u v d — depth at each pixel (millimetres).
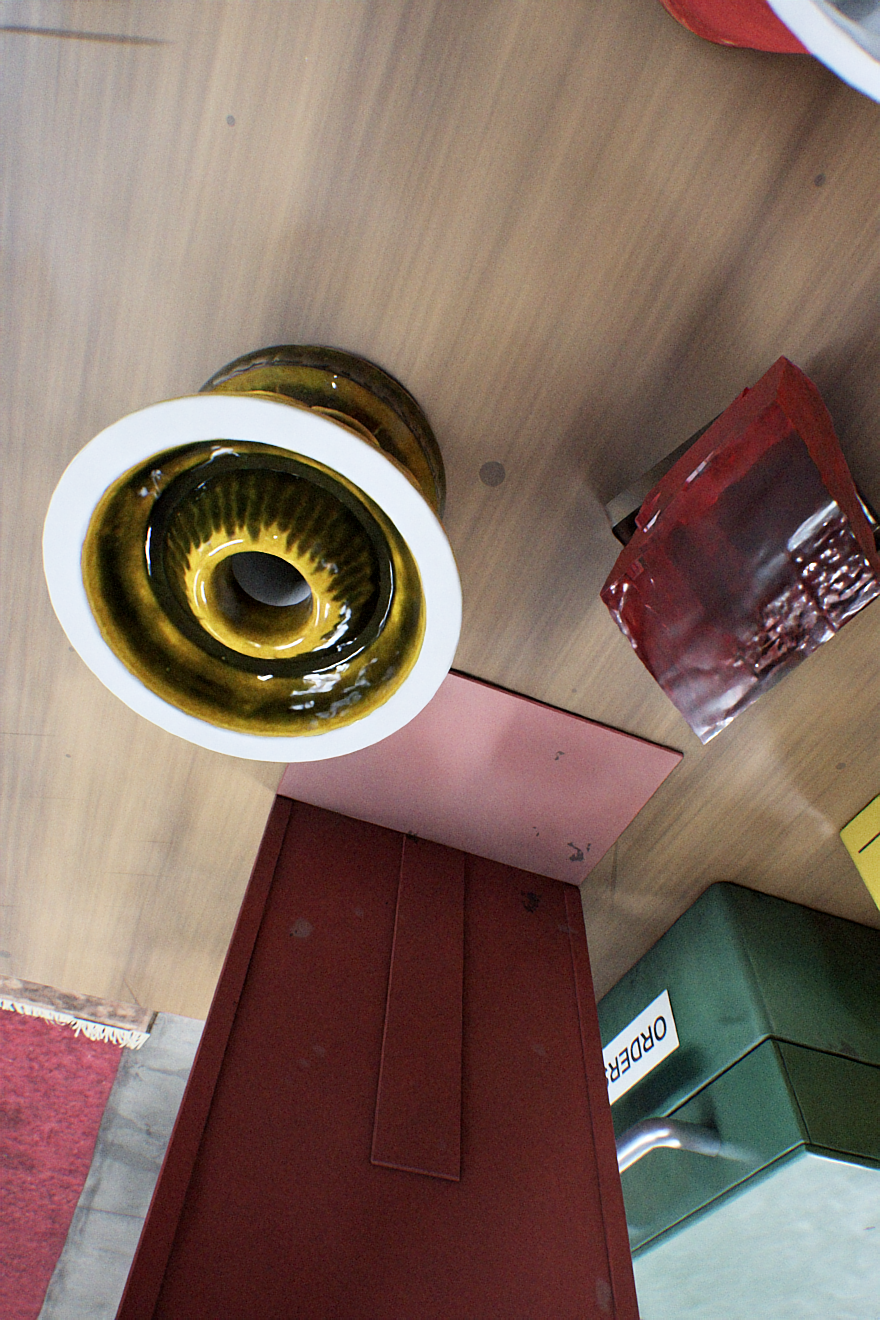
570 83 149
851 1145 215
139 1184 2304
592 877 287
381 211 162
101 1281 2827
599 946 312
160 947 319
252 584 166
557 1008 242
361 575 152
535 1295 177
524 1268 181
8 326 177
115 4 143
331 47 147
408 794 261
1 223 165
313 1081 194
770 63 147
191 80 150
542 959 254
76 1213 2448
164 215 163
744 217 161
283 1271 162
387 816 267
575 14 143
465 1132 200
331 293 172
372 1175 183
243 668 170
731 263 167
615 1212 198
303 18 144
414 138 155
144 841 281
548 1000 242
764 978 253
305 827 257
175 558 150
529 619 221
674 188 159
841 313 172
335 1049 203
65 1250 2646
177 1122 174
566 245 165
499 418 187
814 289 169
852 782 256
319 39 146
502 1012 232
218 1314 152
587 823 267
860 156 155
